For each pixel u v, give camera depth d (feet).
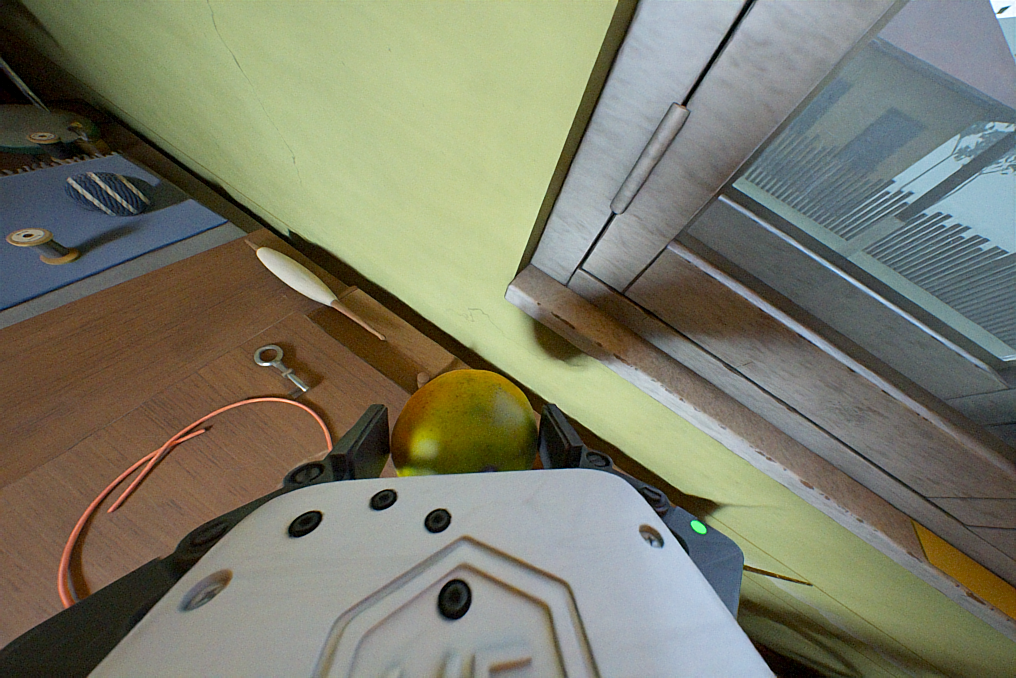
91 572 0.520
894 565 0.765
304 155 0.849
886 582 0.846
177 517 0.600
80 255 1.001
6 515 0.522
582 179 0.564
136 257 1.076
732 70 0.356
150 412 0.685
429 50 0.451
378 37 0.477
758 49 0.332
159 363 0.843
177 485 0.629
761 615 1.960
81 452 0.605
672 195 0.500
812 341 0.553
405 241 0.900
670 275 0.613
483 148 0.531
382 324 1.108
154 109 1.194
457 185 0.629
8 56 1.883
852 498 0.684
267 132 0.863
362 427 0.323
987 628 0.743
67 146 1.246
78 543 0.534
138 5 0.742
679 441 0.897
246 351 0.840
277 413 0.777
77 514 0.554
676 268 0.595
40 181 1.113
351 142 0.702
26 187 1.080
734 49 0.342
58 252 0.950
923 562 0.642
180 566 0.181
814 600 1.254
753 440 0.687
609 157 0.509
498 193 0.589
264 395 0.791
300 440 0.759
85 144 1.276
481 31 0.396
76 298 0.932
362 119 0.630
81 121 1.354
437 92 0.496
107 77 1.215
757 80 0.350
